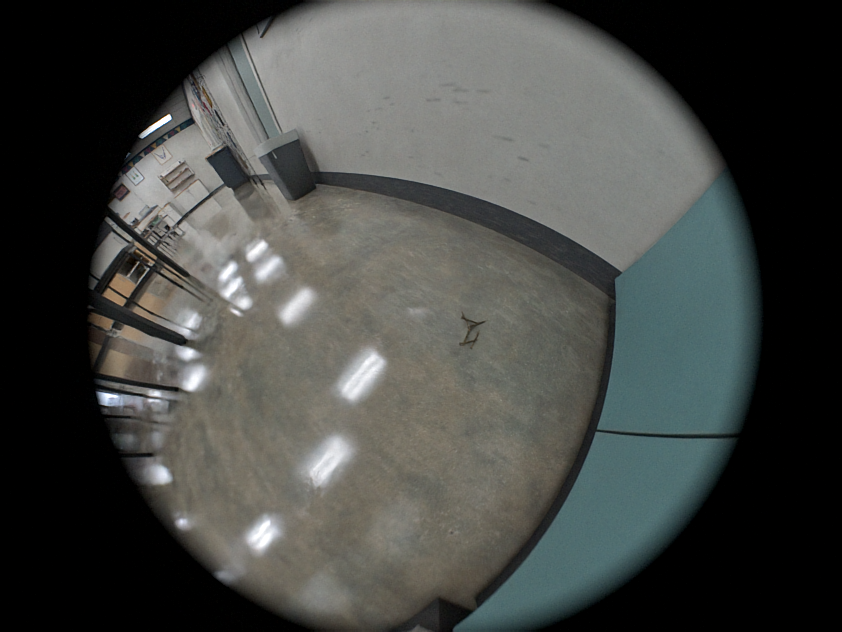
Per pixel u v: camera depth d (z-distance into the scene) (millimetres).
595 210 304
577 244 406
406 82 278
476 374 347
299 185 823
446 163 470
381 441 289
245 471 225
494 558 152
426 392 335
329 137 589
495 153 361
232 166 1664
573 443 254
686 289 118
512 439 278
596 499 108
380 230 597
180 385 309
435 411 316
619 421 160
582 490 137
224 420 280
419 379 348
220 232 889
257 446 262
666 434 81
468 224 596
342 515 208
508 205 470
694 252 106
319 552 154
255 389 331
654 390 128
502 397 321
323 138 609
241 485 204
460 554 165
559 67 112
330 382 347
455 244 540
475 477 248
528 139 282
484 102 257
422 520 209
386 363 366
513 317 407
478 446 278
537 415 295
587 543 69
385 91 321
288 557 131
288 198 897
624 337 239
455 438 288
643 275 234
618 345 248
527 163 334
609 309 403
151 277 895
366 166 658
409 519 210
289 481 232
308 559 139
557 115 198
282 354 379
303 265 535
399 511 219
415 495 236
